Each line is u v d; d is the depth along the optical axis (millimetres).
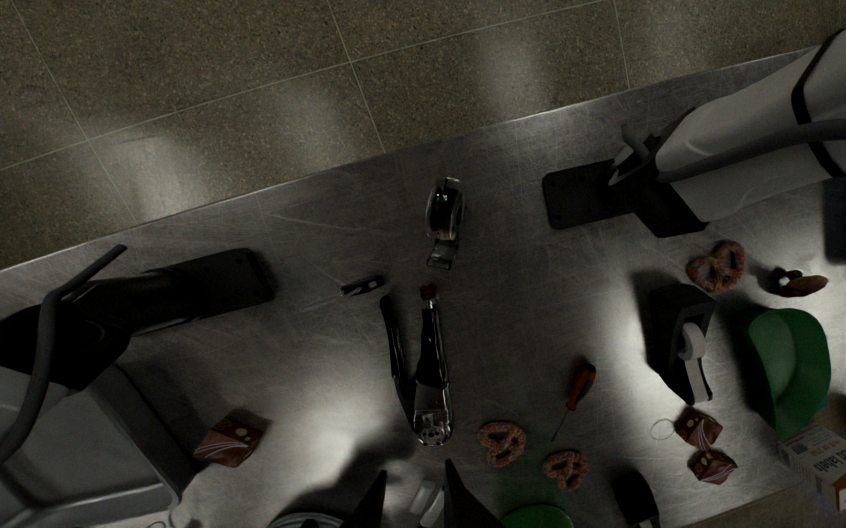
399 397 337
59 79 853
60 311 180
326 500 379
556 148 300
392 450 371
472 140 288
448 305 329
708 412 424
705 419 400
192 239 277
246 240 284
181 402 319
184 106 923
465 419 372
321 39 928
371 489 106
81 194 943
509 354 355
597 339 366
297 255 294
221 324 302
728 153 122
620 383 388
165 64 886
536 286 337
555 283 339
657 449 430
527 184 306
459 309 332
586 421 398
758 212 349
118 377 292
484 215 308
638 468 435
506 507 422
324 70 951
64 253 264
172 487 304
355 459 367
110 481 330
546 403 382
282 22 901
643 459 432
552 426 393
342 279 307
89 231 975
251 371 320
